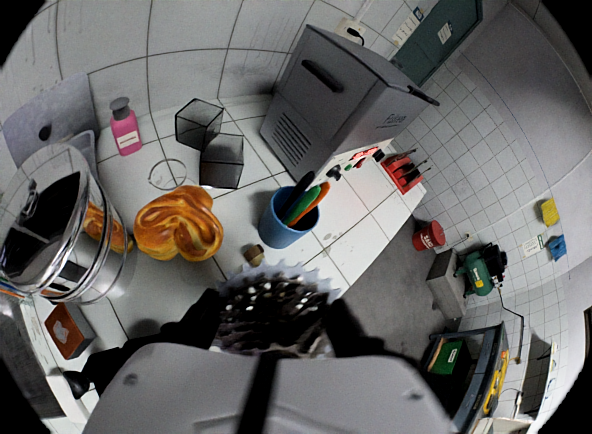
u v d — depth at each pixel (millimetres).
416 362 66
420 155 1794
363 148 417
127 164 308
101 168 277
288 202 300
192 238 283
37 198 71
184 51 302
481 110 1101
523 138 855
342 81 258
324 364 52
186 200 288
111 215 168
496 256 1177
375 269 1528
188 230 283
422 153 1768
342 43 234
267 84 559
